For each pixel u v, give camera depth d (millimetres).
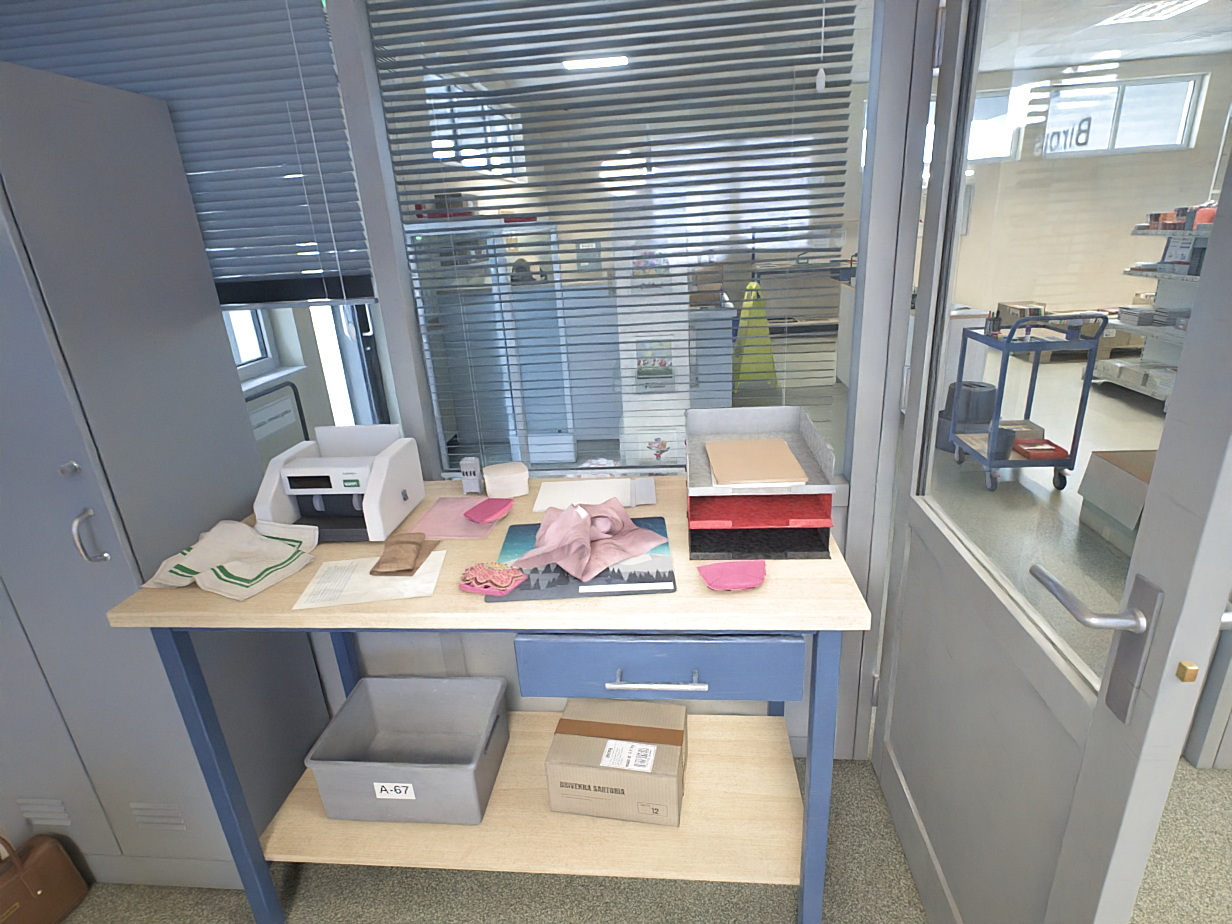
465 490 1533
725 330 4431
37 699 1418
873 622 1683
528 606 1062
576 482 1556
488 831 1443
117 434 1247
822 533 1204
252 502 1631
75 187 1172
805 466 1220
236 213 1494
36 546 1273
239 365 2697
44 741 1462
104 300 1226
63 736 1451
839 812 1685
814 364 6765
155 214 1350
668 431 1902
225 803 1319
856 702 1775
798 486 1103
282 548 1292
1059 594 768
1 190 1046
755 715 1839
